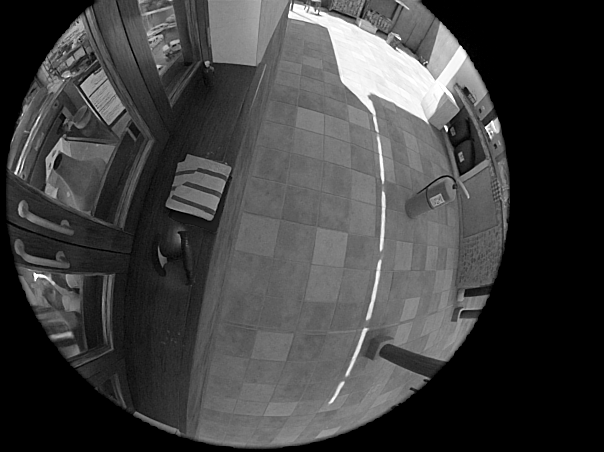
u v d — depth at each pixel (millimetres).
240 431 697
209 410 828
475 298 1135
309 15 2902
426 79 2708
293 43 2254
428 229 1497
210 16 427
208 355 1015
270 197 1496
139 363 307
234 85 596
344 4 2858
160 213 453
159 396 263
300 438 606
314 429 687
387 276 1341
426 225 1509
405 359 637
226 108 561
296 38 2328
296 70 2002
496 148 799
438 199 1092
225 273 1288
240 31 490
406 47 3398
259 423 779
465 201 1474
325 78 2002
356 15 3085
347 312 1244
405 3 1738
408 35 2935
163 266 414
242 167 1018
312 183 1552
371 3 2545
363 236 1444
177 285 404
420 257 1400
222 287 1252
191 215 442
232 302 1243
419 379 783
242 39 524
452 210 1602
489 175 938
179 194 445
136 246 422
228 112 556
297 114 1763
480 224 1076
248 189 1505
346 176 1596
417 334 1113
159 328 360
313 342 1159
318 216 1476
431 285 1299
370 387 919
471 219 1291
